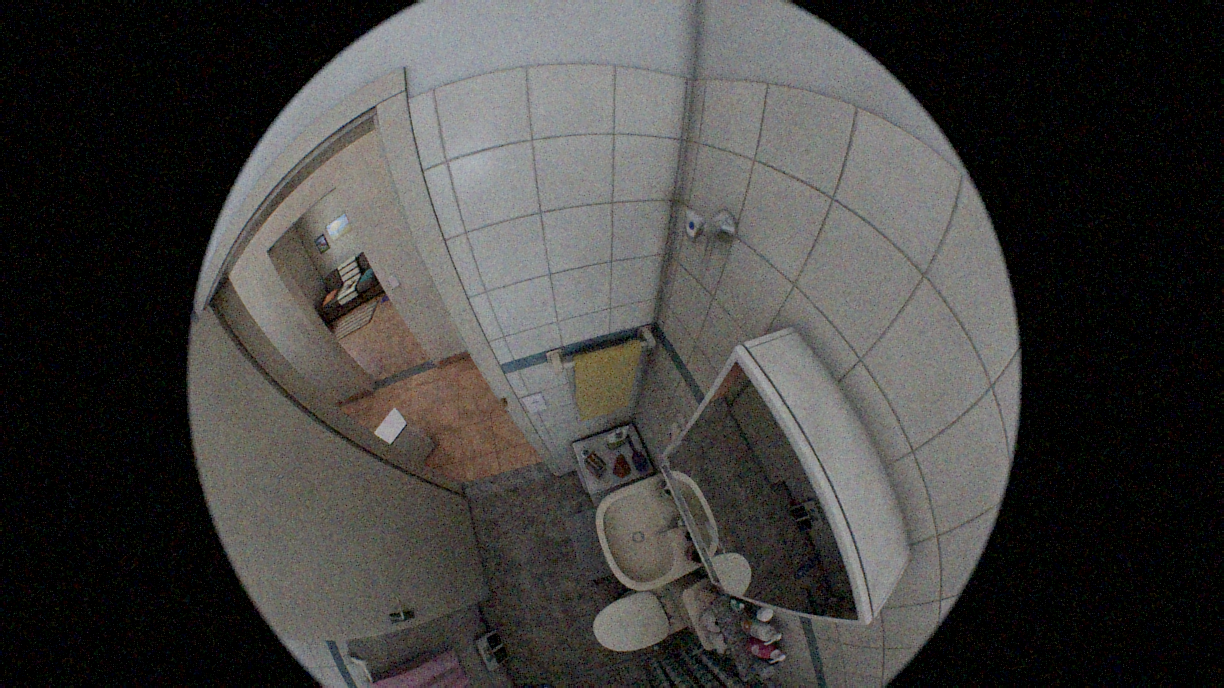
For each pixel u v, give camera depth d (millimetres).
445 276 437
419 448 1764
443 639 675
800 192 216
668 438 992
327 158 146
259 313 703
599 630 918
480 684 584
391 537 717
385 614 405
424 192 287
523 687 798
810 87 86
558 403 1001
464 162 282
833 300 240
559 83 216
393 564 634
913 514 119
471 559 1309
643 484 1077
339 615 205
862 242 164
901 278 129
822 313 265
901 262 121
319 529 350
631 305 715
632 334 822
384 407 2141
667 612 997
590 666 983
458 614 952
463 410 2163
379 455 905
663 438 1047
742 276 399
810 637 250
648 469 1280
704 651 793
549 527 1627
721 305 486
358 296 3107
